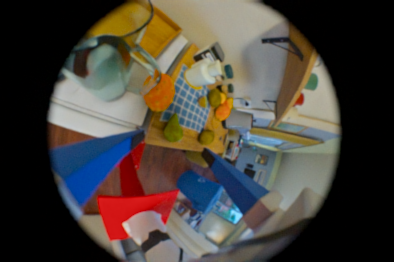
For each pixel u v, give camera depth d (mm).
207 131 355
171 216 974
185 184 1376
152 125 216
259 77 318
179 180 1495
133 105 178
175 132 219
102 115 127
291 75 136
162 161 1205
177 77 237
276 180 1885
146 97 140
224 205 3003
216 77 326
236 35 159
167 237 131
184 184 1385
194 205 1091
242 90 501
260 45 151
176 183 1530
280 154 2137
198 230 3055
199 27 166
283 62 150
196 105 336
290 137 665
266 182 2207
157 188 1179
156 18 96
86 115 88
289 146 1173
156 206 239
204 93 362
